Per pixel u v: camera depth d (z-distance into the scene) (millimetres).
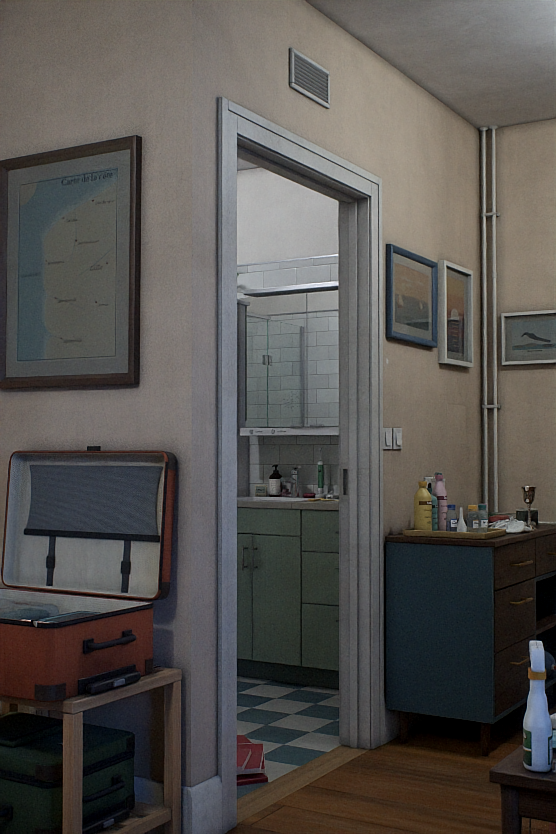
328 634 4761
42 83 3240
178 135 2962
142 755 2975
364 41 3857
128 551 2966
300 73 3456
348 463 3914
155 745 2952
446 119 4582
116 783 2757
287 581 4877
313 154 3519
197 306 2947
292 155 3397
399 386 4114
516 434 4816
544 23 3696
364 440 3882
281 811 3184
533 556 4127
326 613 4768
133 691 2698
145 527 2940
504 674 3812
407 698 3876
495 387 4831
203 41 2993
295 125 3439
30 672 2513
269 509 4937
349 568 3889
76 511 3076
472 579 3757
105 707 3050
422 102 4355
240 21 3162
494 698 3720
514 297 4836
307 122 3509
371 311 3887
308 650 4812
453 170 4644
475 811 3183
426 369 4348
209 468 2986
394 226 4096
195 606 2917
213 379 3010
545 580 4611
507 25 3713
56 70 3211
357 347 3906
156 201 2997
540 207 4783
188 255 2934
